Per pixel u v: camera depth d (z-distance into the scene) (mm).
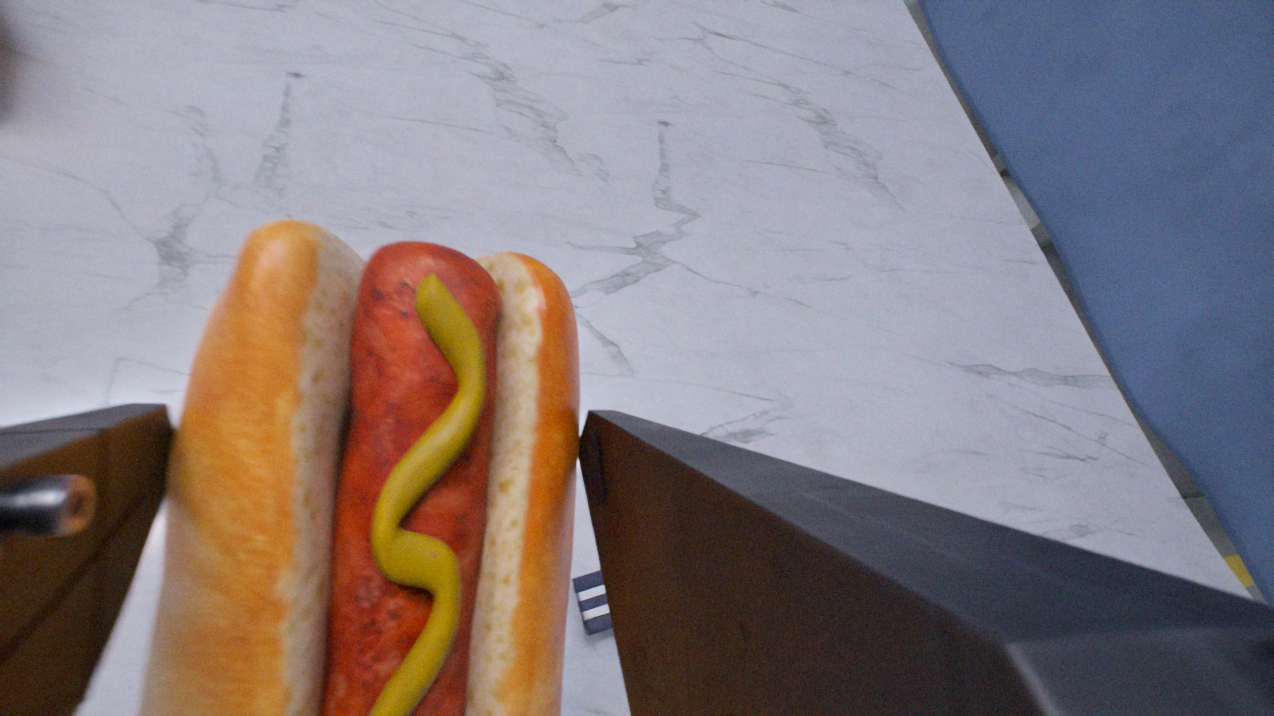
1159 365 374
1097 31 369
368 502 99
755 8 435
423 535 98
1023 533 59
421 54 366
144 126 317
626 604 97
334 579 102
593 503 115
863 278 381
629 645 95
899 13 465
